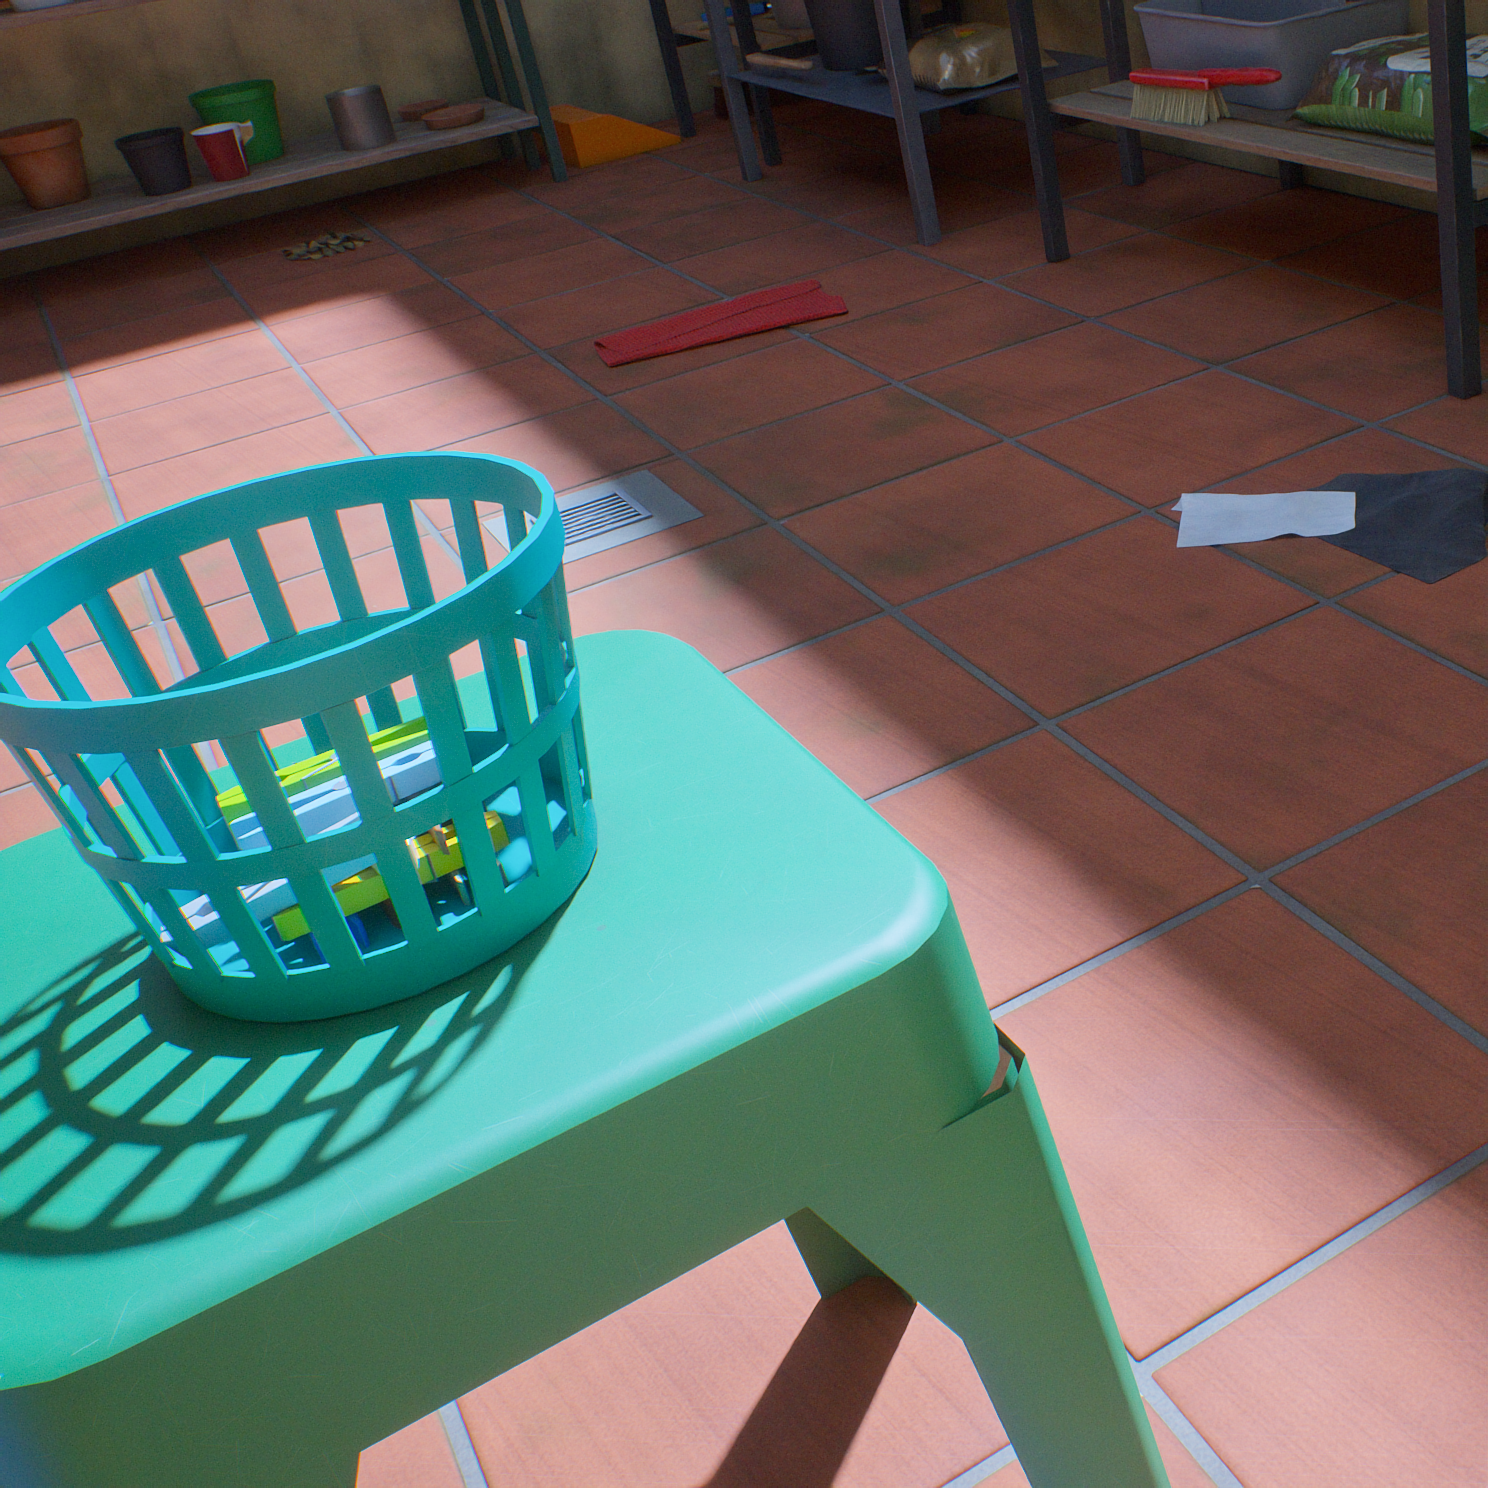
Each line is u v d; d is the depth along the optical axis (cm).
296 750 69.5
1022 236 291.8
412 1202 47.5
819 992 52.9
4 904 62.2
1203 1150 105.9
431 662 49.8
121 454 251.3
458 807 52.3
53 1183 48.9
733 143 390.1
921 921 55.2
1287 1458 87.1
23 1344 44.1
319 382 270.1
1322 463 193.8
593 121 385.3
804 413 230.2
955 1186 57.2
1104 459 202.8
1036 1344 60.7
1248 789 139.5
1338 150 218.6
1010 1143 58.0
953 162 345.9
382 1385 48.2
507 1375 97.8
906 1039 54.8
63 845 65.3
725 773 63.7
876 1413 92.5
